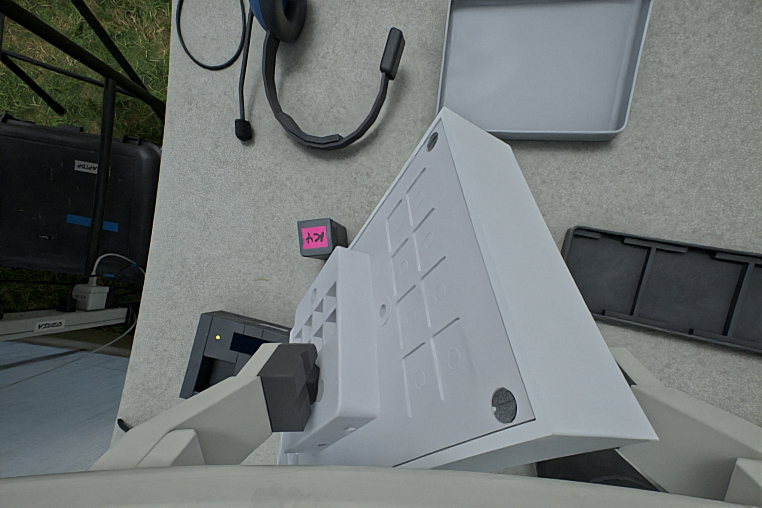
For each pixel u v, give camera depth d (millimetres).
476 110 422
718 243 401
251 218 460
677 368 406
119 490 51
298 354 94
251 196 459
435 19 431
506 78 418
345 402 88
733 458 65
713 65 401
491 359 62
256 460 462
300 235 377
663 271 400
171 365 473
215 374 450
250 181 459
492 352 62
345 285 109
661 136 406
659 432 74
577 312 73
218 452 81
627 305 404
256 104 457
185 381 426
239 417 83
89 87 1291
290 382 86
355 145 443
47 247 1092
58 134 1091
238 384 83
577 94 410
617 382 66
